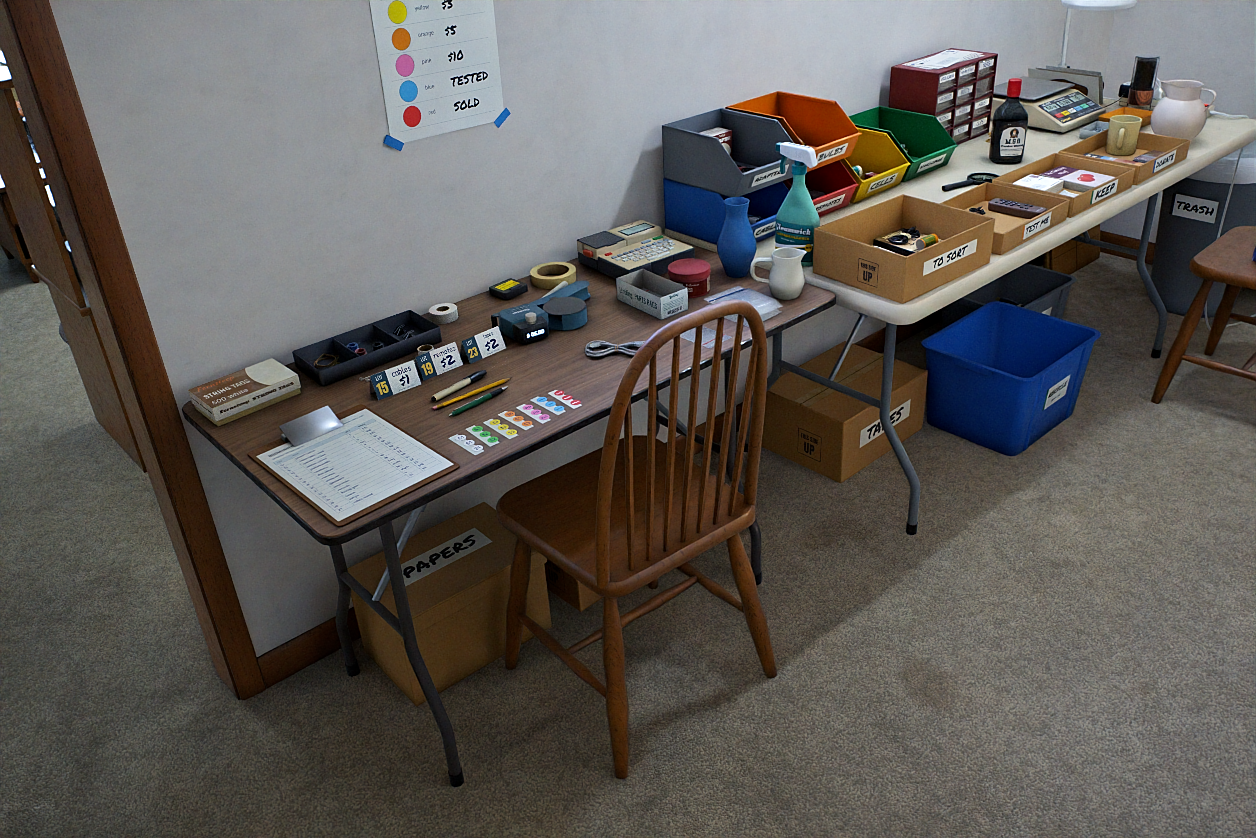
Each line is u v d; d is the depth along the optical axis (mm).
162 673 2407
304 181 2000
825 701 2219
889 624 2412
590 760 2117
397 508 1632
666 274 2382
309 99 1951
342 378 2015
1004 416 2928
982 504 2794
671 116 2572
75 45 1666
